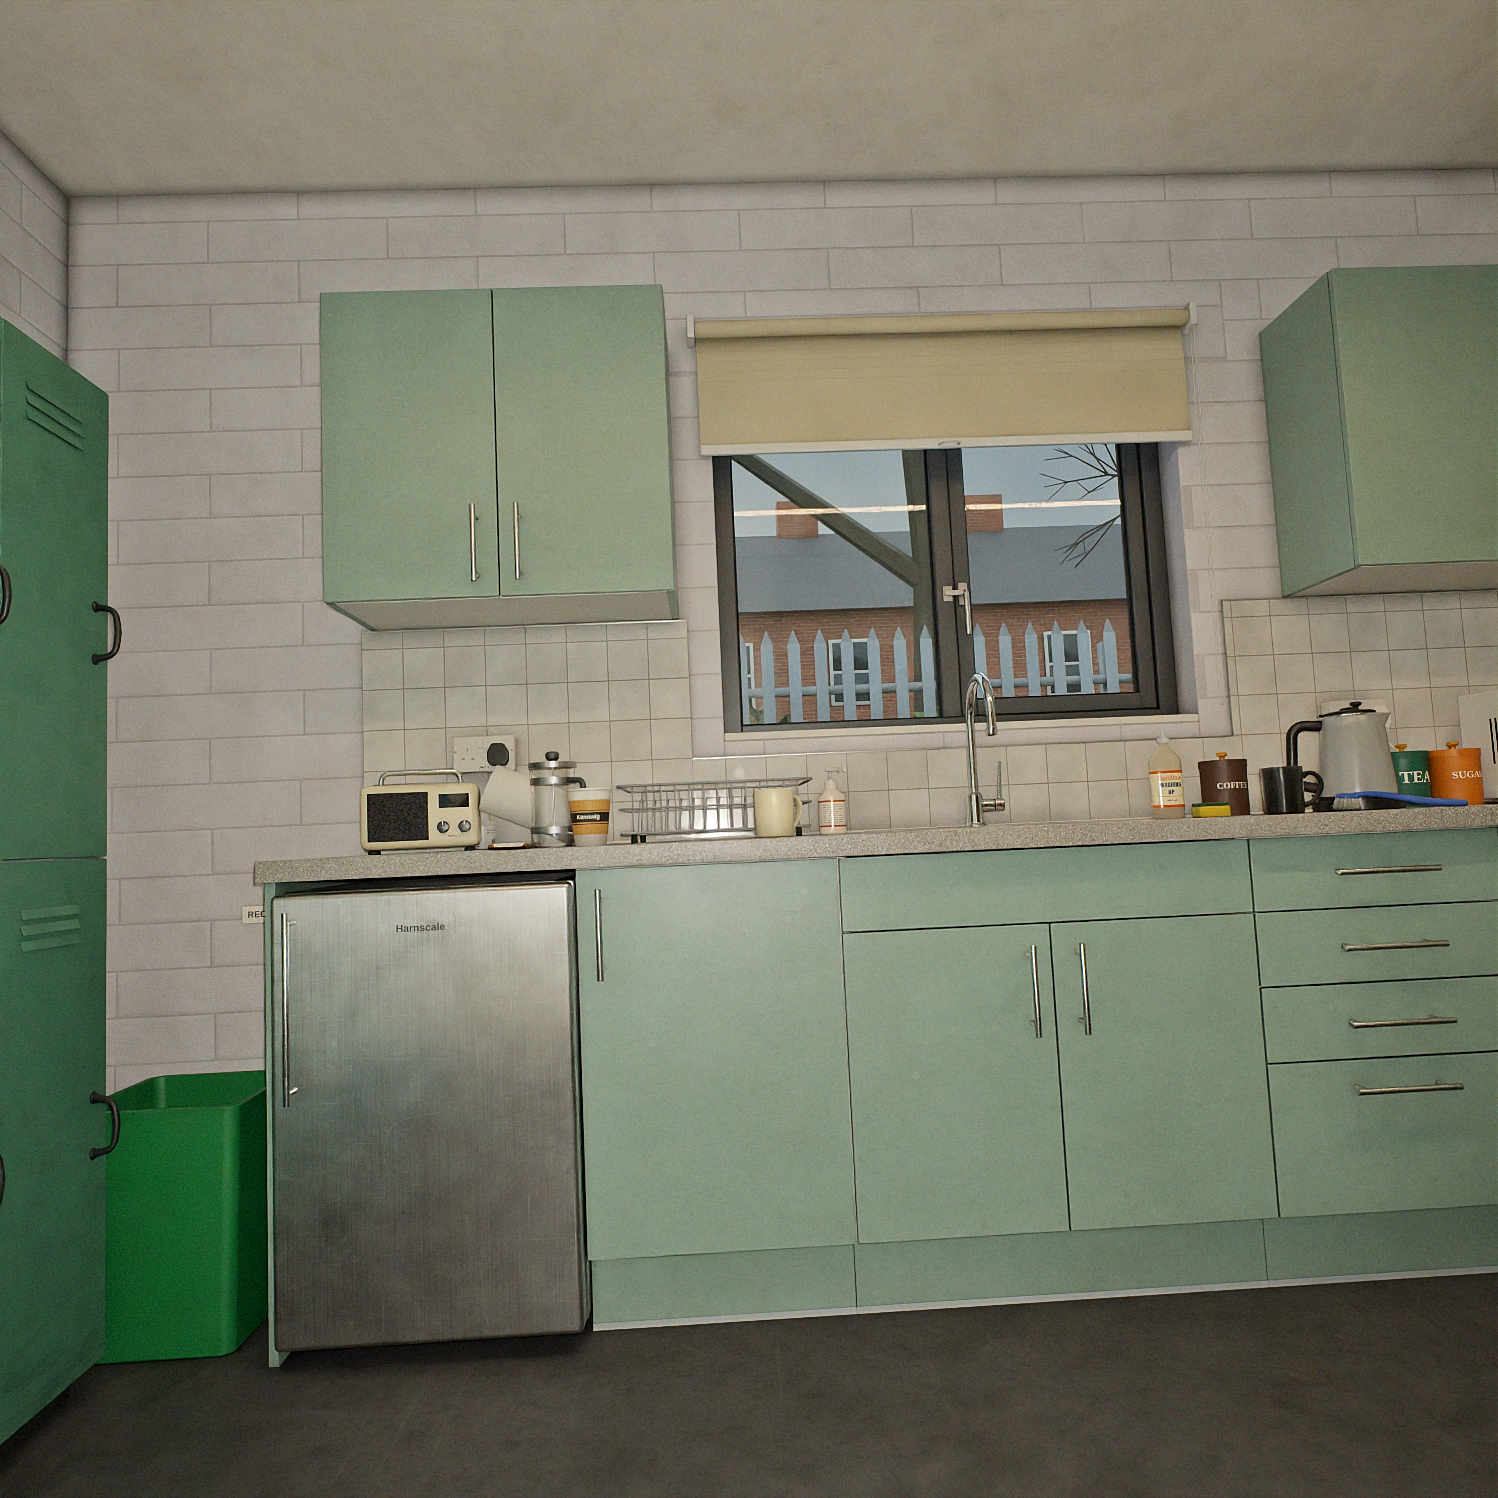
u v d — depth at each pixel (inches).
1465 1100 79.00
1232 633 104.53
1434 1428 60.81
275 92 91.16
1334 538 96.27
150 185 102.96
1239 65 93.21
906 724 107.35
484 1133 74.66
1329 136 103.66
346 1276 73.52
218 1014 98.41
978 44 89.29
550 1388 69.78
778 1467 59.97
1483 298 95.31
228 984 98.60
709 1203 76.36
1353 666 104.71
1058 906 79.07
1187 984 78.95
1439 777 97.88
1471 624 105.52
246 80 89.59
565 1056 75.30
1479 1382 65.39
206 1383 72.49
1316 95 97.59
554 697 101.52
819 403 104.52
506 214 105.85
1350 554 94.00
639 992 77.41
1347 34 90.04
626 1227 76.00
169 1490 60.38
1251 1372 67.79
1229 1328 73.69
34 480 68.46
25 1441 66.18
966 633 107.13
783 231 106.69
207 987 98.50
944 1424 63.51
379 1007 75.11
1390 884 80.15
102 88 89.74
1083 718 108.08
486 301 91.85
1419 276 95.26
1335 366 95.08
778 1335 75.70
